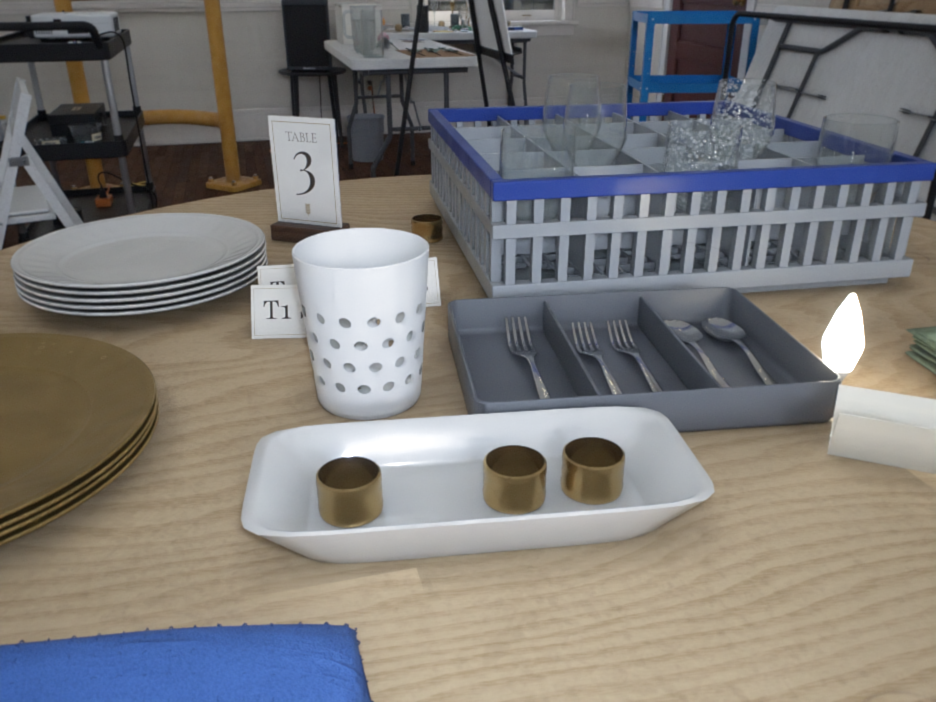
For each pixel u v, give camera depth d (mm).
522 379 738
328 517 536
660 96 5879
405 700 416
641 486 571
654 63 5937
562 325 840
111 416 622
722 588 492
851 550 524
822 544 529
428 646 450
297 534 481
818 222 907
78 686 385
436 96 6104
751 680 428
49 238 964
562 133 1208
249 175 4872
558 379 738
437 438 605
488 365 764
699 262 993
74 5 5246
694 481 534
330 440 595
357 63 3681
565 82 6319
